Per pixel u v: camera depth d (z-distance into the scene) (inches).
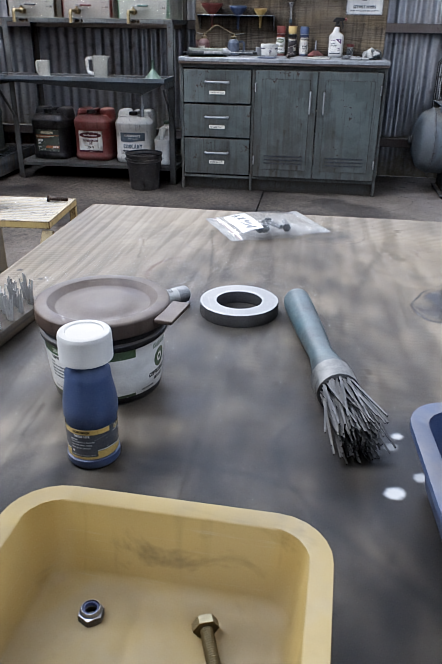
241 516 10.94
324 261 28.22
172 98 179.66
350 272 27.00
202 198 175.43
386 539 12.91
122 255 28.54
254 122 174.84
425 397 17.91
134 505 11.15
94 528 11.33
